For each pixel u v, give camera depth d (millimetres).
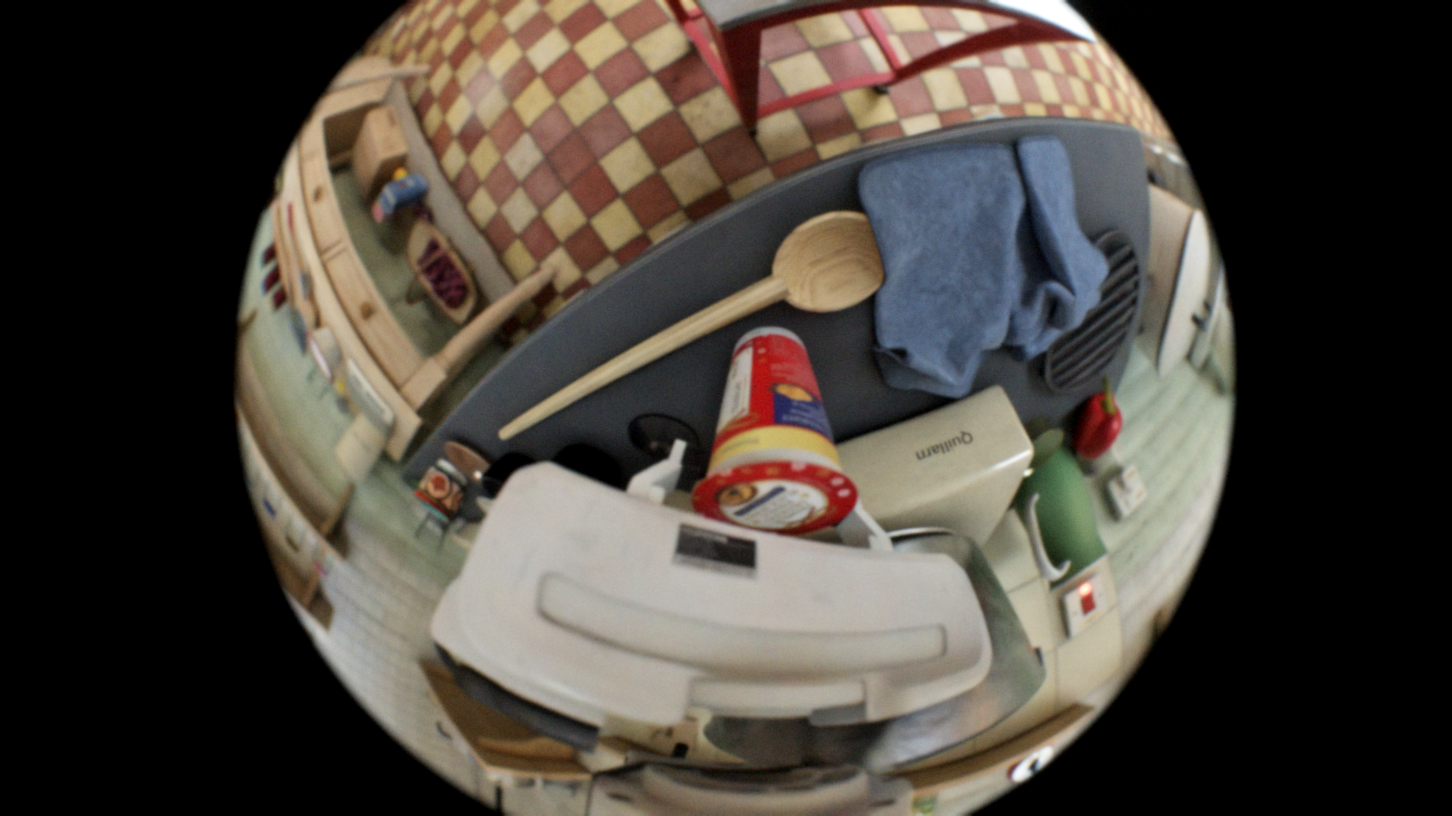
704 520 100
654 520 92
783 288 156
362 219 496
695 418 250
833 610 79
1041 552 185
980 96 491
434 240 679
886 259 138
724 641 65
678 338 180
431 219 678
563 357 218
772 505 121
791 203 144
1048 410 225
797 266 158
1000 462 158
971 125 98
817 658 64
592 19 421
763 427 121
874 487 201
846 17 420
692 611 69
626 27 468
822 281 164
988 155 103
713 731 121
